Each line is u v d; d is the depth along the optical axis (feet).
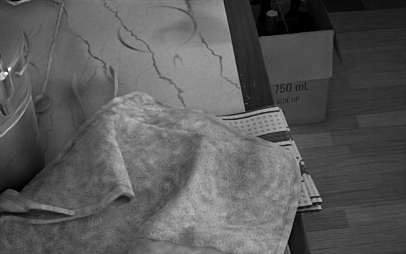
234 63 2.678
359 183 5.922
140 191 2.128
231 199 2.114
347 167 6.065
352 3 7.935
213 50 2.743
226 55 2.717
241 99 2.523
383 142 6.270
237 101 2.516
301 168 2.231
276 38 5.740
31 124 2.123
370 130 6.391
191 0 3.012
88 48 2.788
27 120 2.082
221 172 2.153
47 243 2.028
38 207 1.976
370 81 6.904
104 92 2.583
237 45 2.765
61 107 2.531
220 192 2.116
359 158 6.138
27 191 2.105
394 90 6.790
